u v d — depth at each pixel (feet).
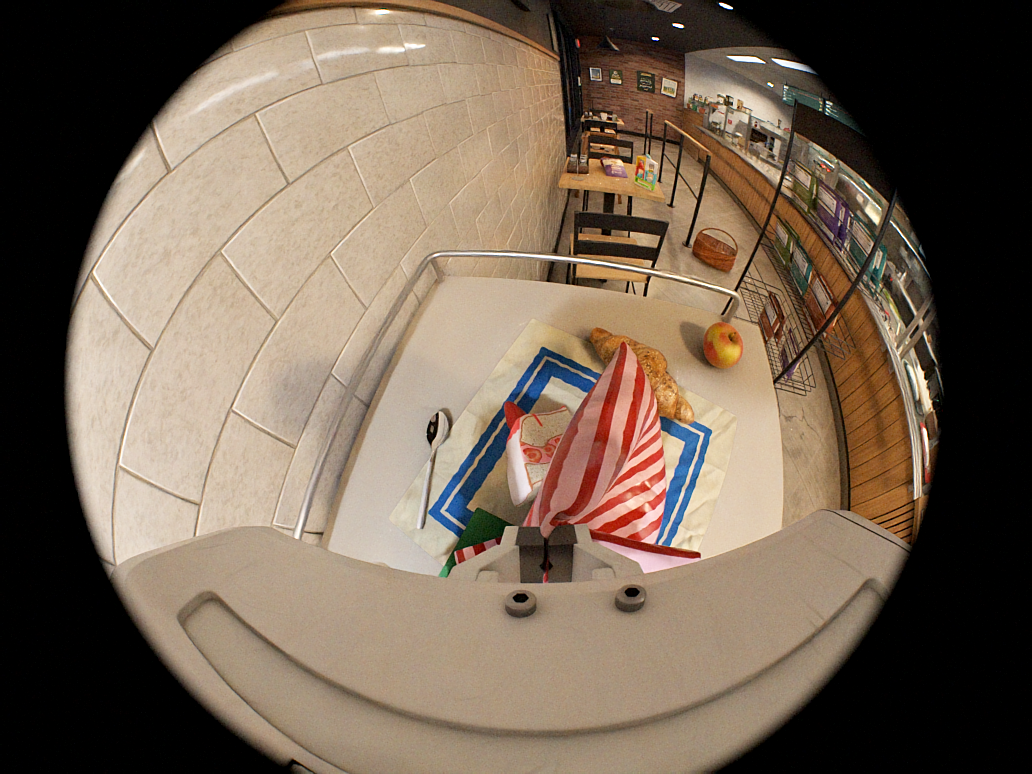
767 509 0.699
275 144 0.430
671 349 1.116
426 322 1.385
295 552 0.172
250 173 0.407
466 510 0.924
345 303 1.017
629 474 0.753
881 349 1.585
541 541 0.278
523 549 0.272
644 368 0.925
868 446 1.860
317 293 0.860
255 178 0.435
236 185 0.383
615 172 4.180
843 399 2.980
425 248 1.487
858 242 0.618
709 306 5.420
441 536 0.886
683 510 0.797
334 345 1.005
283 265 0.677
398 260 1.285
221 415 0.537
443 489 0.970
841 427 3.013
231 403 0.574
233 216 0.425
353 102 0.606
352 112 0.635
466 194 1.774
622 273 4.115
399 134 0.944
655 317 1.210
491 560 0.239
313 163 0.616
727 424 0.907
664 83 9.085
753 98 5.756
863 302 2.055
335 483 1.087
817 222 1.231
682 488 0.836
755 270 5.899
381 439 1.104
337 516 0.956
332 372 1.021
